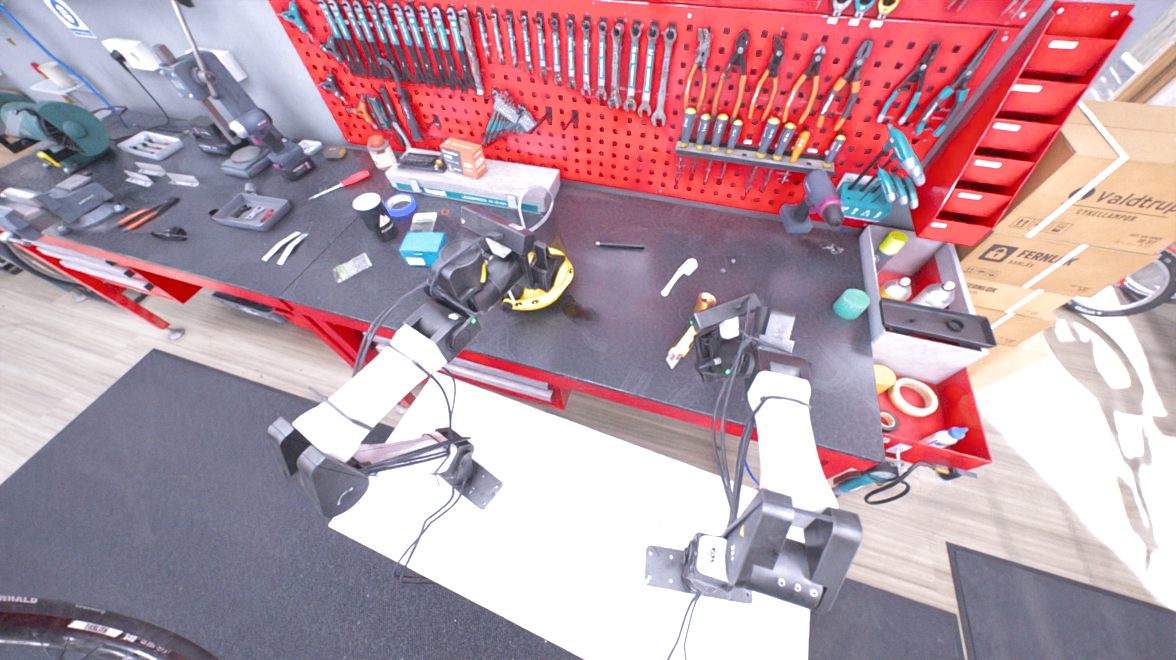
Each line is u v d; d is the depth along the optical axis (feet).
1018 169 2.704
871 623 4.409
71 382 6.563
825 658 4.247
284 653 4.399
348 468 1.524
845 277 3.497
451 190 4.193
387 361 1.630
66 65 5.391
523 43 3.384
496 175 4.173
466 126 4.244
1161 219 2.731
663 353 3.089
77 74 5.489
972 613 4.437
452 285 1.668
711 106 3.328
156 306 7.494
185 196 4.484
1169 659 4.170
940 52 2.624
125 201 4.459
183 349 6.892
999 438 5.594
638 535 2.485
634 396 2.921
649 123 3.607
